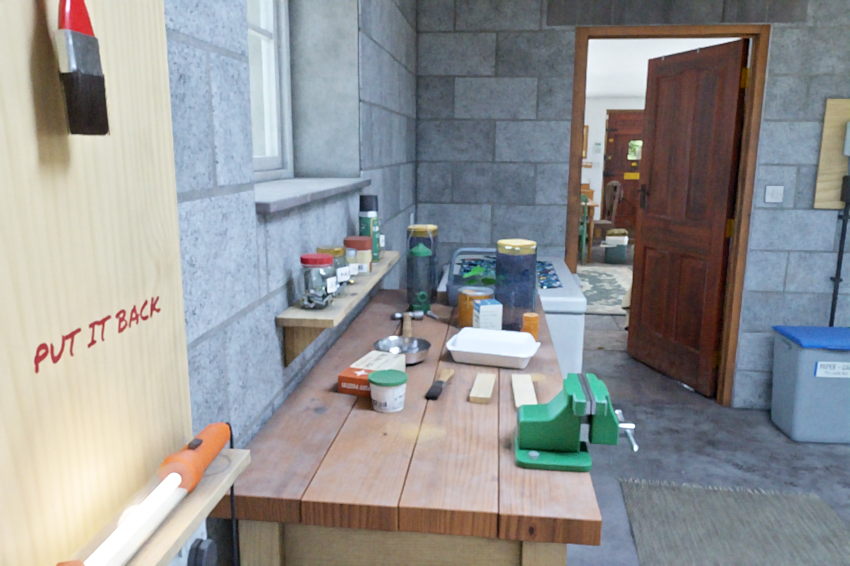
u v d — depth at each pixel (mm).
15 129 593
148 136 817
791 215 3457
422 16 3472
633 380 4137
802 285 3519
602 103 10304
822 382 3189
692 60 3830
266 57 2084
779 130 3383
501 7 3419
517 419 1189
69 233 672
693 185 3880
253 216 1237
